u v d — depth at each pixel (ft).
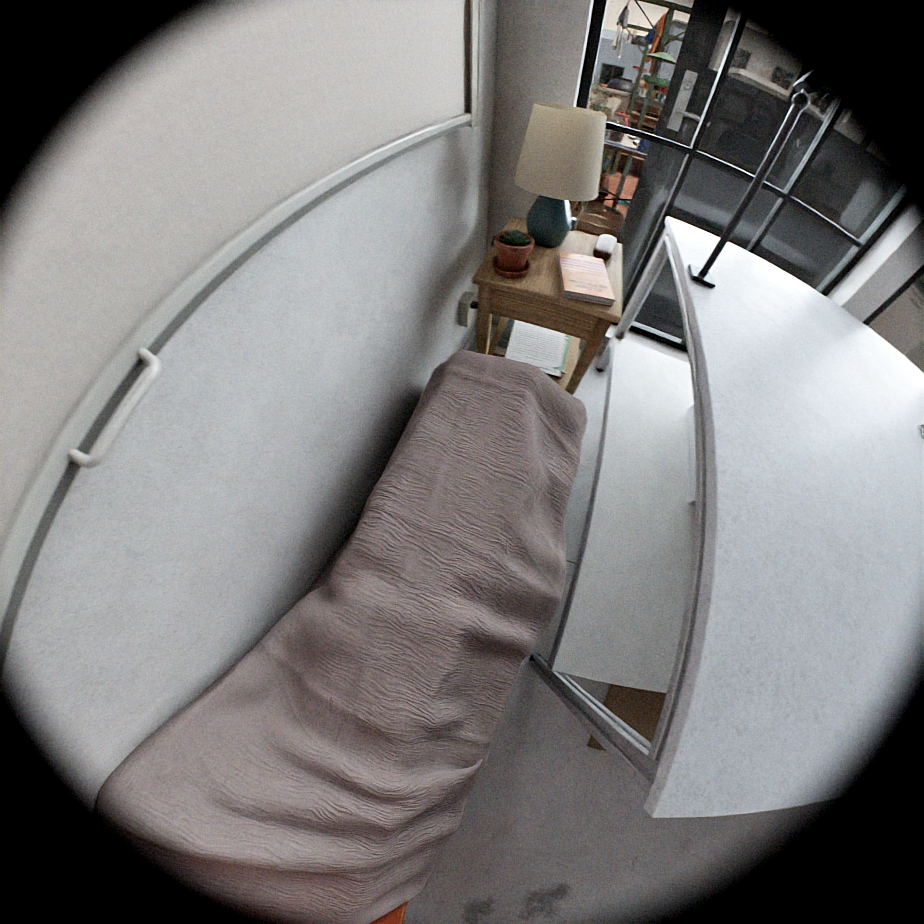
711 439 1.161
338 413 1.779
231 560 1.182
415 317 2.367
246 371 1.020
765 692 0.666
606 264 2.532
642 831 1.696
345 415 1.865
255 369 1.061
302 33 0.426
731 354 1.370
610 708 2.414
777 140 0.747
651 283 2.790
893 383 1.382
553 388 2.172
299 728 1.101
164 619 0.827
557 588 1.854
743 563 0.895
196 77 0.311
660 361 3.460
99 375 0.436
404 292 2.034
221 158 0.503
